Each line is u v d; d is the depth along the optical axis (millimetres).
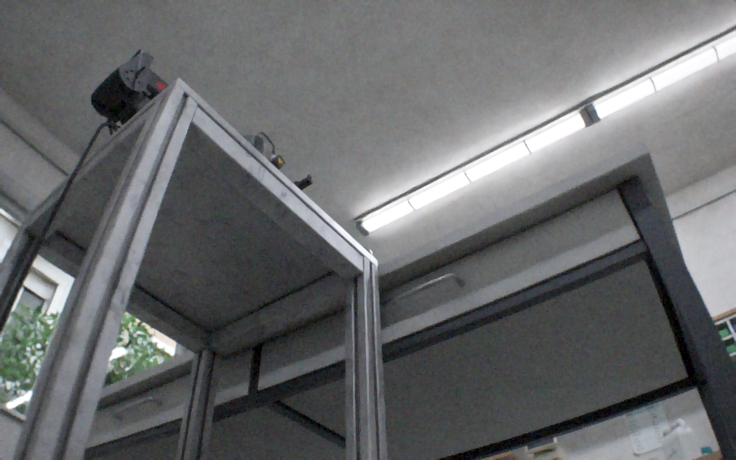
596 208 814
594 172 813
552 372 997
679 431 1997
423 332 873
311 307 947
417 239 3549
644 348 955
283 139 2968
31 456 330
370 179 3184
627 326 899
